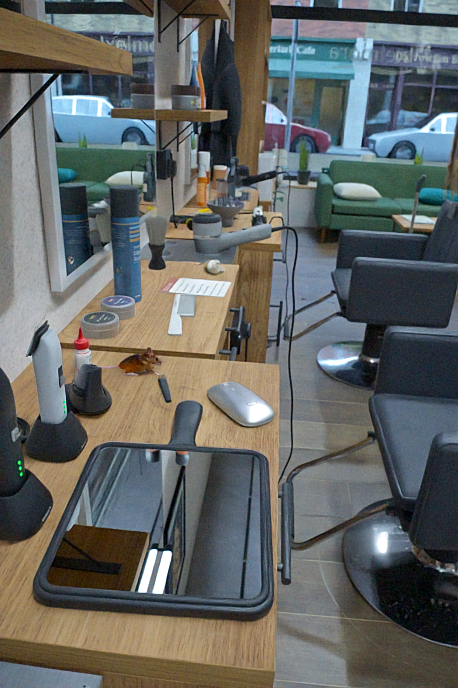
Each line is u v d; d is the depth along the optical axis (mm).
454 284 2230
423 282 2233
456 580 1447
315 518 1715
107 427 674
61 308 937
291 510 1488
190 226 1702
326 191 4913
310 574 1505
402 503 1173
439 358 1539
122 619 423
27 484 502
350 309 2325
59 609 428
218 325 996
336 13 5262
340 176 5458
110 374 803
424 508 1094
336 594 1443
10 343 756
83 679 375
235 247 1537
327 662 1258
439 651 1290
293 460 1994
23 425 662
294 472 1633
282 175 5751
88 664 406
